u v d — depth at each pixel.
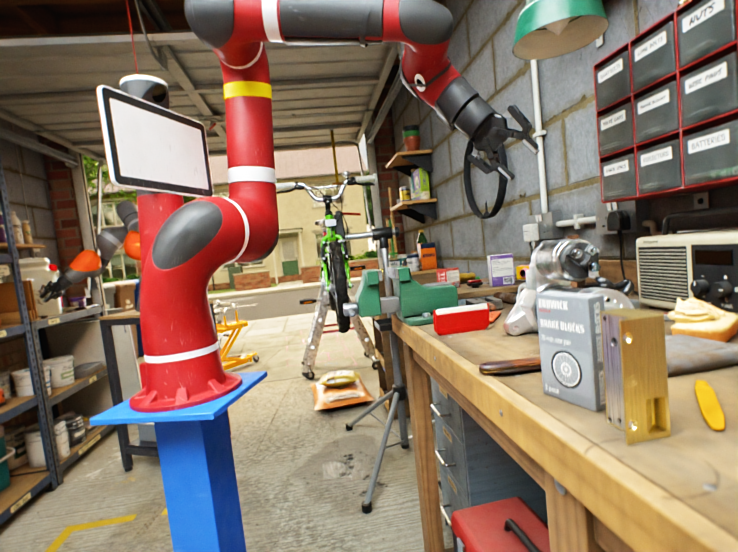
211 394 0.788
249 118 0.920
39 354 2.247
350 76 2.501
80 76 2.157
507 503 1.130
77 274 2.465
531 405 0.452
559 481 0.386
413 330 0.921
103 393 3.078
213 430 0.839
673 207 0.955
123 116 0.720
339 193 1.813
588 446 0.355
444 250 2.621
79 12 2.218
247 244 0.850
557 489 0.433
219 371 0.842
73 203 3.291
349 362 4.194
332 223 1.851
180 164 0.843
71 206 3.290
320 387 3.141
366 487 1.948
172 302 0.761
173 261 0.742
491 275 1.301
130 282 5.290
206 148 0.923
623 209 1.055
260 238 0.890
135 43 1.836
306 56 2.210
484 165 0.902
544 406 0.446
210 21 0.750
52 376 2.502
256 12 0.739
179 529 0.827
